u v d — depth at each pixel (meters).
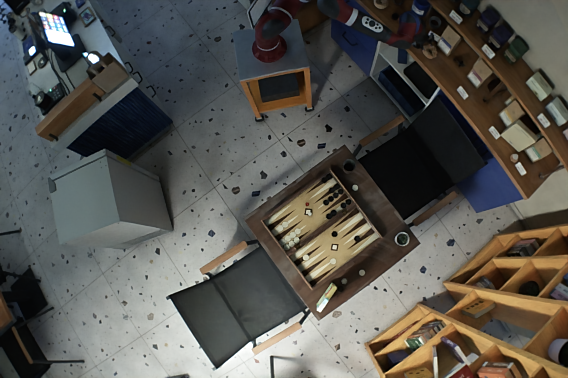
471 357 2.455
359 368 2.519
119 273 2.768
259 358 2.585
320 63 2.949
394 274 2.625
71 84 2.090
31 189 2.967
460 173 2.091
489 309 1.754
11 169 3.029
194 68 3.026
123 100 2.193
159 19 3.159
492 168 1.987
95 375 2.626
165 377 2.597
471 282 2.171
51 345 2.694
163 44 3.100
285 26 1.848
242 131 2.893
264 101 2.667
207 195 2.825
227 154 2.869
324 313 1.903
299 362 2.560
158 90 3.017
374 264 1.929
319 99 2.894
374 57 2.509
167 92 3.006
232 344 2.052
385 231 1.955
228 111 2.931
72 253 2.827
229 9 3.113
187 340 2.642
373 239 1.945
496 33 1.517
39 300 2.755
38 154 3.023
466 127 1.989
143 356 2.637
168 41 3.101
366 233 1.954
